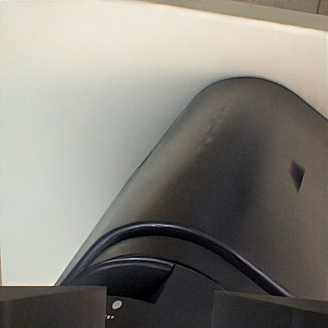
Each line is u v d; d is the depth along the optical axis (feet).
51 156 1.256
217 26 1.055
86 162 1.238
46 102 1.209
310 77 1.046
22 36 1.166
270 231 0.779
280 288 0.724
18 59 1.188
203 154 0.859
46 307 0.236
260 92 1.022
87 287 0.322
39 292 0.248
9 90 1.221
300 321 0.216
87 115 1.195
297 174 0.898
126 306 0.617
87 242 0.931
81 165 1.245
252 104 0.985
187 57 1.092
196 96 1.095
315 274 0.772
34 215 1.329
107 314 0.608
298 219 0.827
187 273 0.668
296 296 0.727
